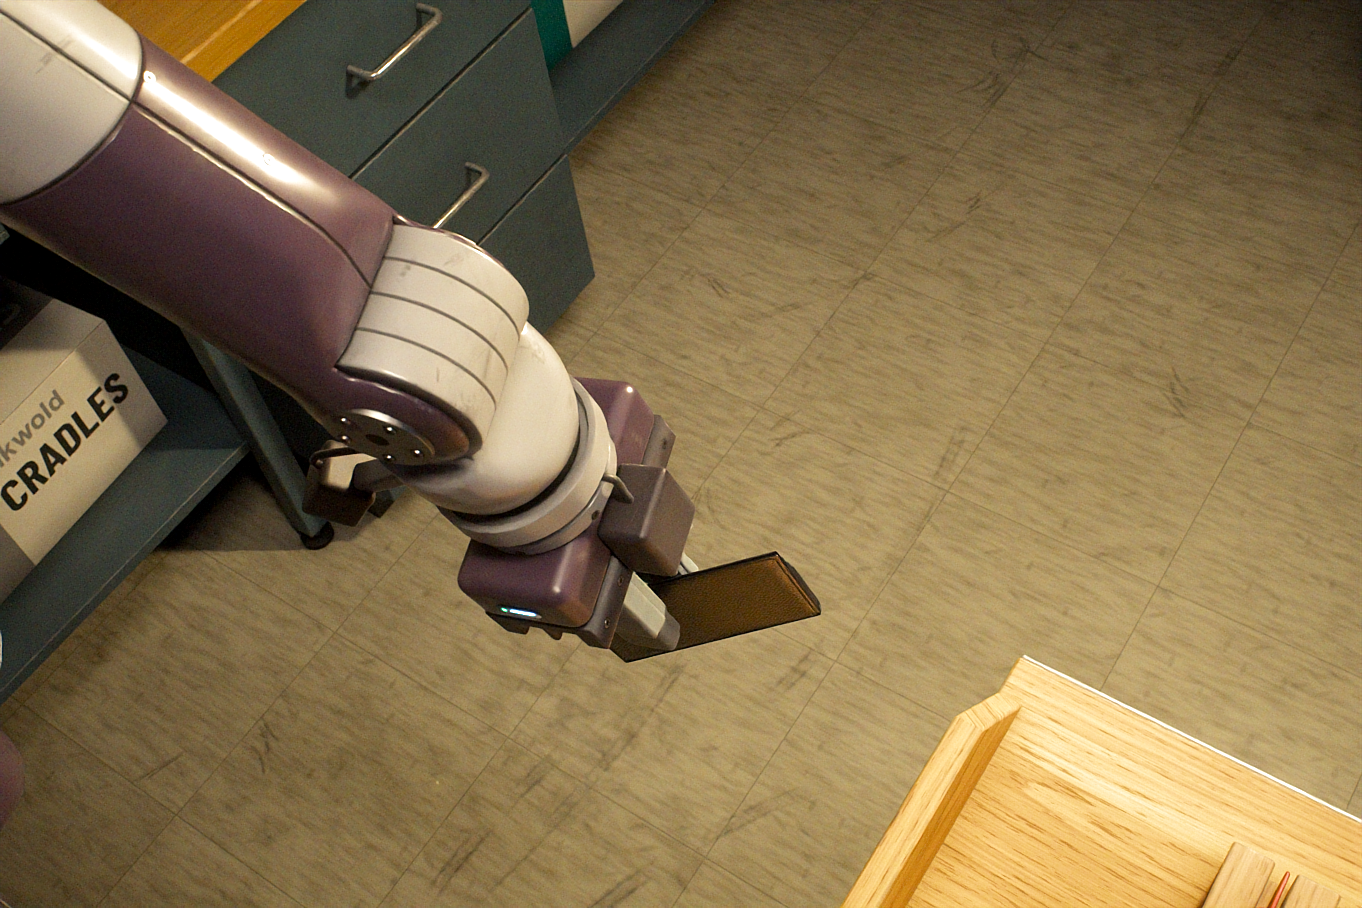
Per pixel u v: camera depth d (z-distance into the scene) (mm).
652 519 562
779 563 651
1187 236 2297
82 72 388
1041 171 2416
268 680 2003
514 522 535
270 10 1481
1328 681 1834
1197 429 2080
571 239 2151
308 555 2119
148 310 2037
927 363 2204
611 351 2286
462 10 1756
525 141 1963
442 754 1908
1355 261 2230
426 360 458
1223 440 2064
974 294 2274
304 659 2017
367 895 1806
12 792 703
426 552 2100
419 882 1809
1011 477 2066
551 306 2176
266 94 1549
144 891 1841
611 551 579
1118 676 1869
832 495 2081
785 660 1935
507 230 2008
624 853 1802
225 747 1949
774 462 2126
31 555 1846
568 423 528
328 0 1570
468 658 1989
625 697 1928
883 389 2184
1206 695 1841
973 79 2567
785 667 1929
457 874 1810
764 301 2313
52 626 1801
